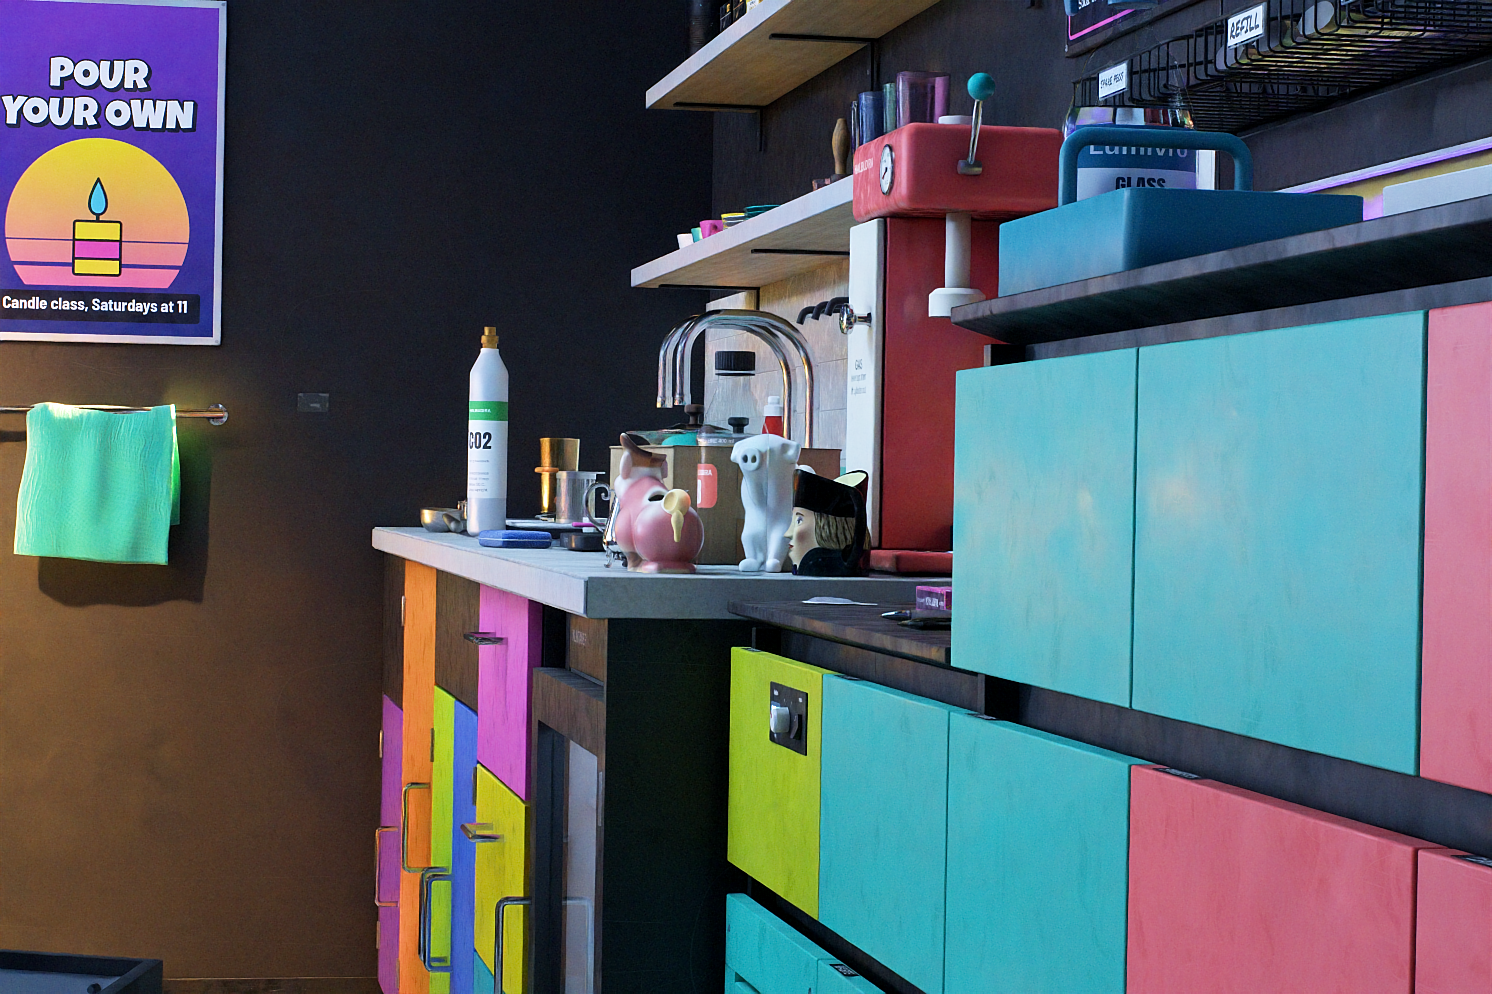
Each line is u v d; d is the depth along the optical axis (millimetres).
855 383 3267
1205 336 1738
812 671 2546
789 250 4482
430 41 5751
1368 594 1383
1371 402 1384
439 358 5759
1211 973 1578
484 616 3990
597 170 5812
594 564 3334
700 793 2943
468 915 4128
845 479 3094
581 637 3391
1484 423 1265
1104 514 1770
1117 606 1744
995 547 1998
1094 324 1899
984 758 2016
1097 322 1886
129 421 5582
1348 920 1399
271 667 5705
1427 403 1322
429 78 5752
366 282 5732
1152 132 1994
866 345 3220
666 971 2938
